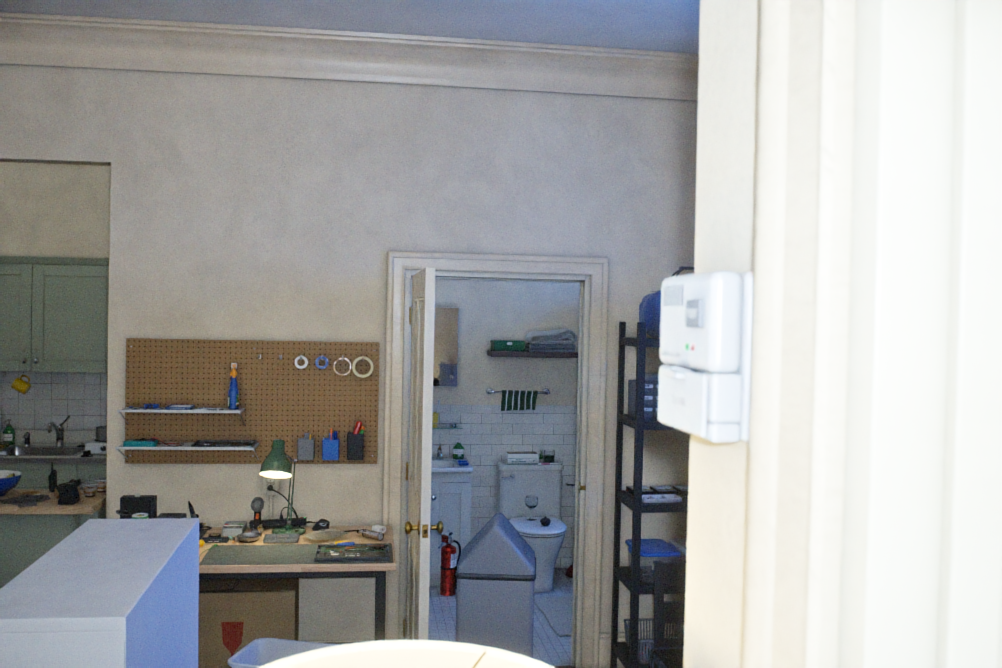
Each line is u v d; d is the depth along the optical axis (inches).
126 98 170.87
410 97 178.39
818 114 20.73
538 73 180.58
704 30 29.47
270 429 175.08
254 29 168.01
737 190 26.58
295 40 171.08
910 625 19.39
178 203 172.63
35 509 164.12
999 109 18.92
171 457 172.58
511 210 181.67
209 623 160.44
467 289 255.87
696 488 29.47
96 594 94.64
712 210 28.54
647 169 185.44
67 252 240.58
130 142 171.15
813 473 20.41
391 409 178.63
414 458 161.99
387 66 176.50
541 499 251.75
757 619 22.82
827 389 20.17
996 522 19.11
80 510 165.25
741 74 26.41
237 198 174.15
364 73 176.18
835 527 20.27
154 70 171.02
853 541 19.83
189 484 173.99
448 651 33.40
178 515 166.77
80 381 241.66
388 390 178.13
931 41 19.18
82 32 166.38
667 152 185.96
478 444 257.20
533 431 259.34
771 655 22.55
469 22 163.81
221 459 173.90
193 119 172.69
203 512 174.46
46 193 239.51
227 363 173.69
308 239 176.20
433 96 179.02
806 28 21.43
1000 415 19.06
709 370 25.03
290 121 175.25
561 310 259.78
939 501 19.42
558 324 259.74
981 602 19.10
